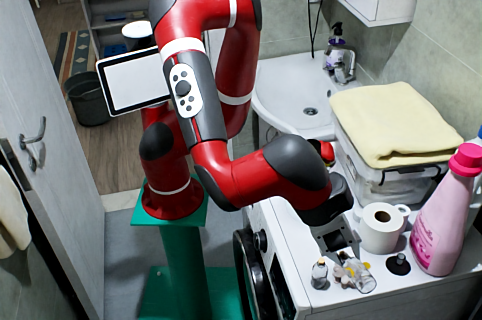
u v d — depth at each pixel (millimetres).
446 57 1263
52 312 1647
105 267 2193
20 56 1457
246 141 2399
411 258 1146
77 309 1979
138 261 2214
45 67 1759
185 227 1465
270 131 2052
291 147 688
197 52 810
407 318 1210
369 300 1088
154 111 1176
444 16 1240
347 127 1259
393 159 1156
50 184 1530
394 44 1527
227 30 997
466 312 1262
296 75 2033
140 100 1147
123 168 2782
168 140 1137
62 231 1570
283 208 1303
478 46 1129
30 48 1593
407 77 1482
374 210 1150
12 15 1453
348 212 1280
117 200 2553
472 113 1196
